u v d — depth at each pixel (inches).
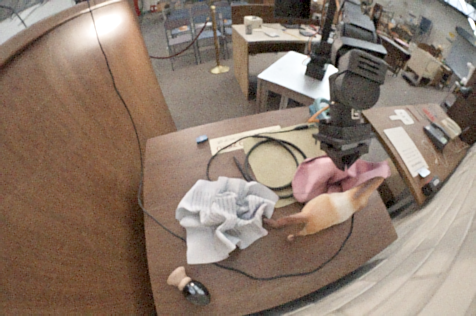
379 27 170.82
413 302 3.53
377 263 11.96
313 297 12.05
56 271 4.74
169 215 13.81
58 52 6.53
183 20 82.25
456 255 3.51
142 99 26.24
